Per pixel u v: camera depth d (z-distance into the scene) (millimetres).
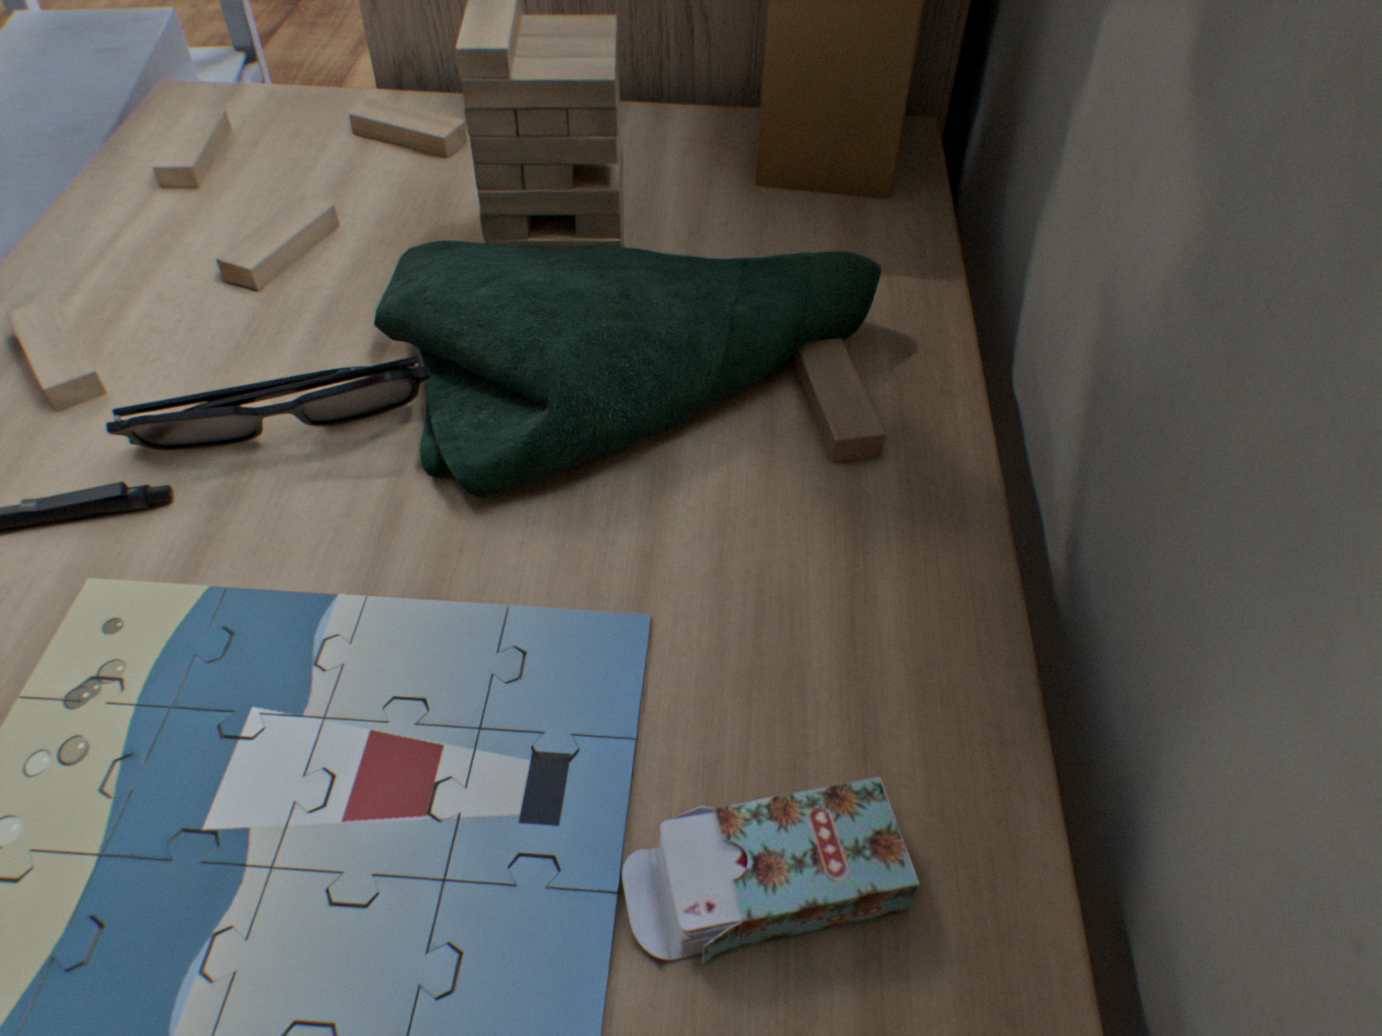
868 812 364
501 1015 335
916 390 549
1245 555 333
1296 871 293
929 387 551
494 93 521
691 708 417
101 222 640
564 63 529
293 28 1892
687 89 770
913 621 448
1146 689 404
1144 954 390
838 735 410
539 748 399
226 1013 334
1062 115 560
